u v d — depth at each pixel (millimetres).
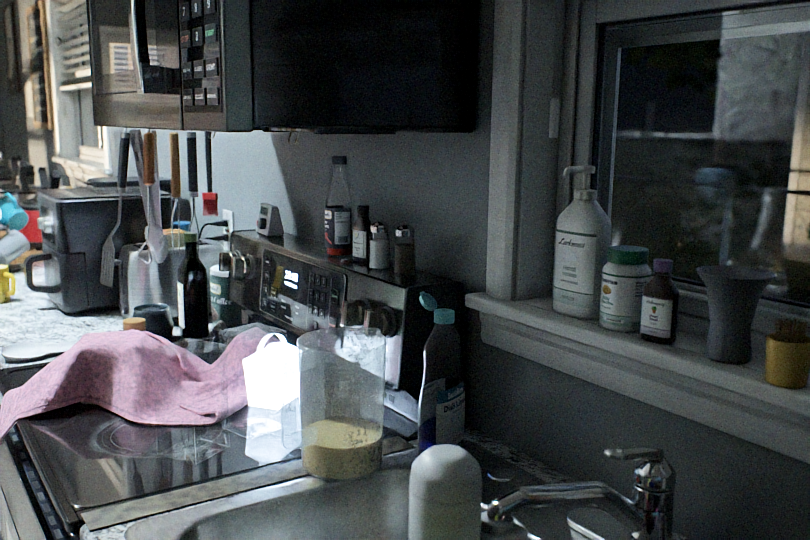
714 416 945
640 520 921
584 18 1179
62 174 4199
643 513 923
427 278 1341
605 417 1110
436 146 1383
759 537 924
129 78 1415
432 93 1223
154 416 1377
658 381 1010
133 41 1182
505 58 1187
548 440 1213
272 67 1074
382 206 1551
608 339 1039
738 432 922
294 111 1102
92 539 991
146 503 1076
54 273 2134
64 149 4161
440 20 1210
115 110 1512
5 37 5302
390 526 1201
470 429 1356
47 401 1383
